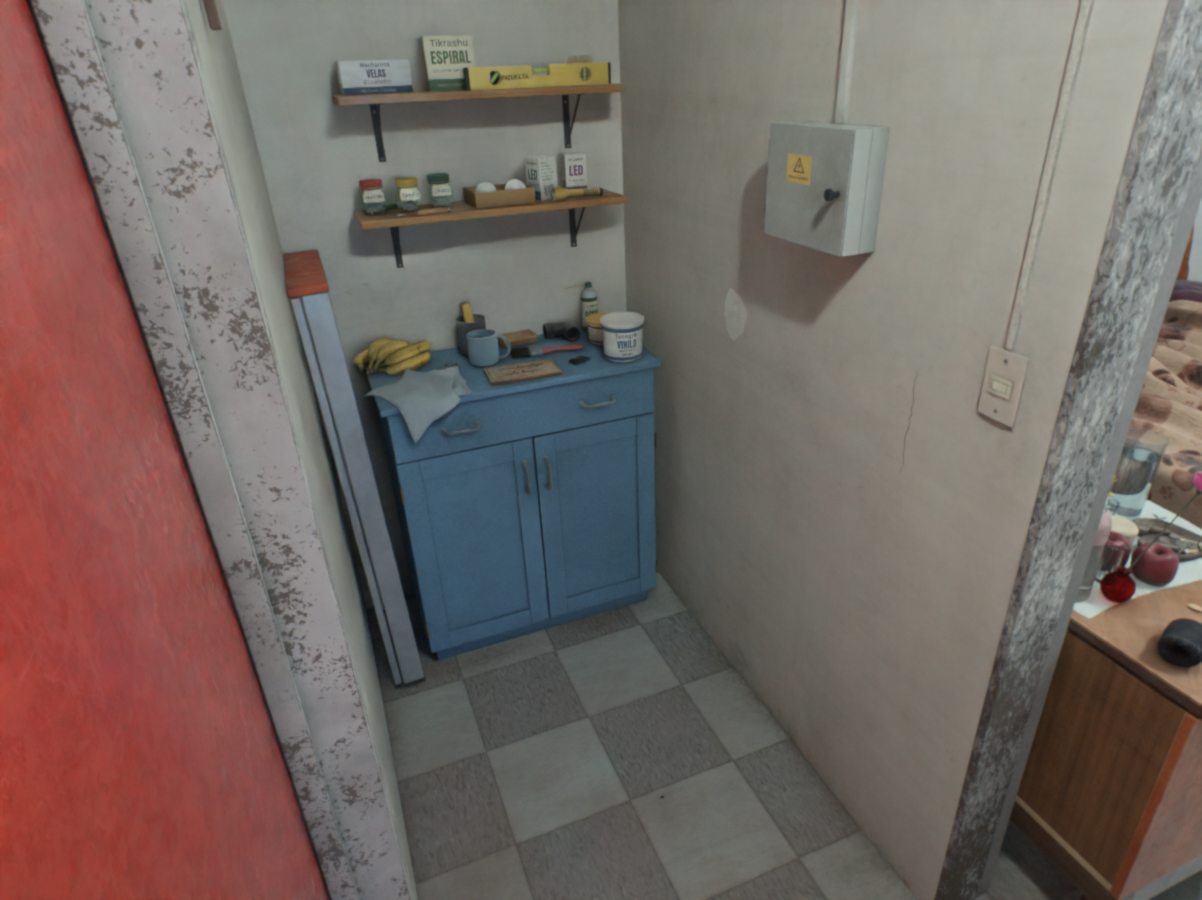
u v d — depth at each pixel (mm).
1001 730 1368
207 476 842
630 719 2142
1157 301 1052
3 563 379
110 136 686
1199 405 2648
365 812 1151
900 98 1241
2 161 497
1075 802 1458
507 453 2125
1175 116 903
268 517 901
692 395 2193
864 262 1399
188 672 666
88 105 671
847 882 1701
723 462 2096
